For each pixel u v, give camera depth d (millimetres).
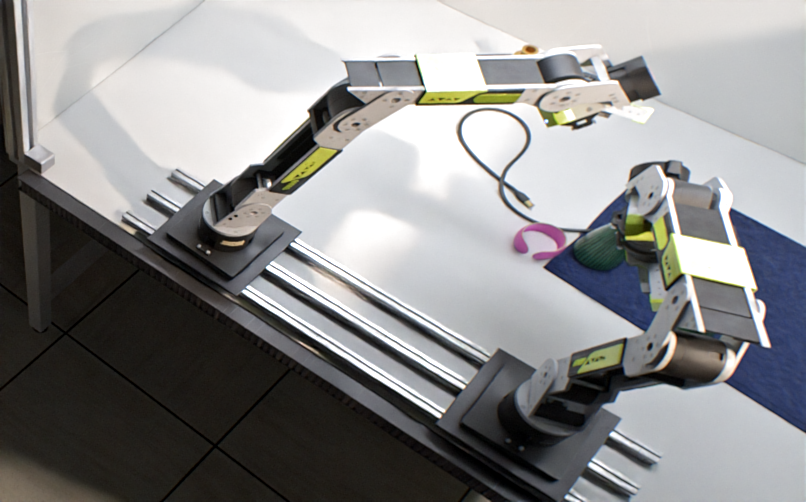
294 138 1372
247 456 2317
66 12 1525
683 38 1700
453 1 1924
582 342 1538
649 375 1112
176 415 2368
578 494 1386
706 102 1762
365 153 1732
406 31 1899
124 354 2452
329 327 1535
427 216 1661
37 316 2367
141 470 2288
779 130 1724
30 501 2240
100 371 2424
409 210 1666
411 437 1456
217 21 1901
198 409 2378
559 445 1401
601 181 1712
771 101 1694
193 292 1565
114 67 1809
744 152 1754
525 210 1674
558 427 1345
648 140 1764
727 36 1655
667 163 1270
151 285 2568
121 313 2517
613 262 1578
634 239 1257
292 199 1671
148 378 2418
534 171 1720
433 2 1943
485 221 1659
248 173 1456
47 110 1709
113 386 2403
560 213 1672
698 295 1051
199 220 1592
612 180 1714
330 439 2349
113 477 2277
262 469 2301
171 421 2358
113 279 2574
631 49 1771
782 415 1482
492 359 1487
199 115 1769
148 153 1717
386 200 1677
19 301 2527
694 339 1058
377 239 1631
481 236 1641
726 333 1009
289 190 1406
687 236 1128
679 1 1659
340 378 1491
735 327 1017
